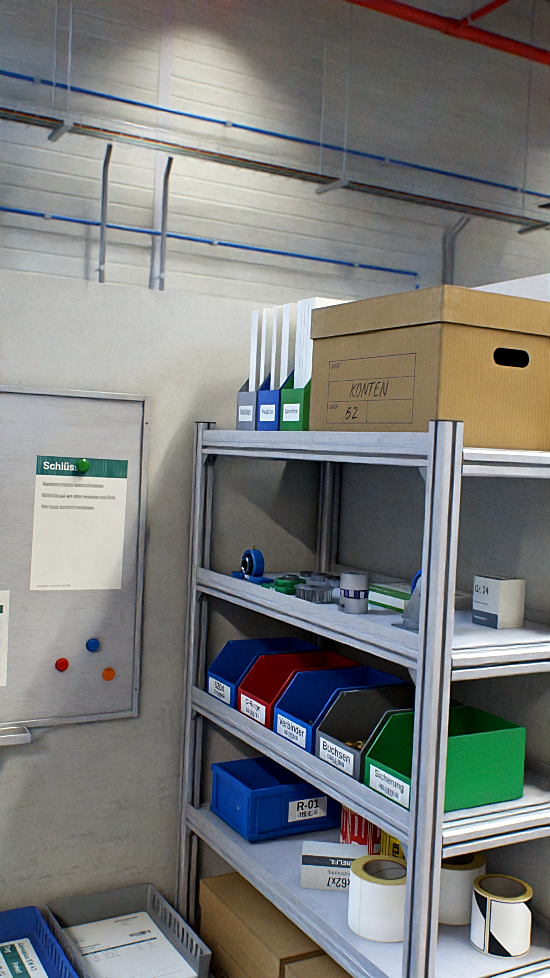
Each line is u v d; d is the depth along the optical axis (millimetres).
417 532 2145
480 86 5928
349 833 2035
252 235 5221
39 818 2147
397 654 1558
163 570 2261
